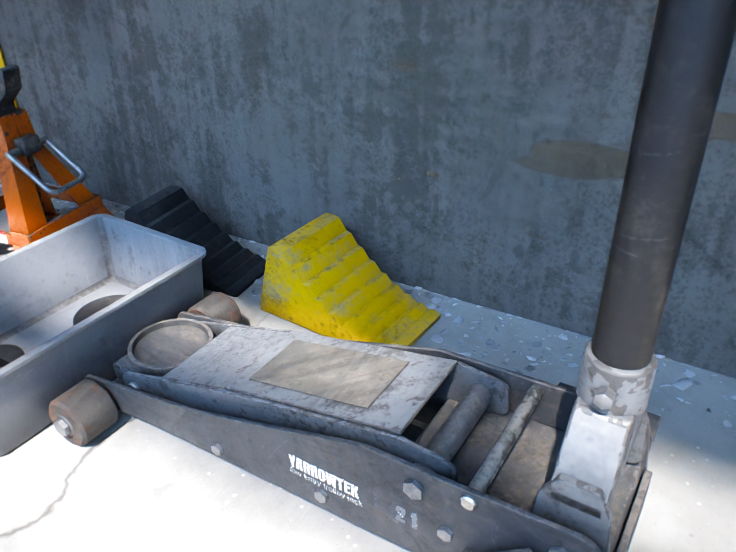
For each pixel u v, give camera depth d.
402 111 0.829
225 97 0.961
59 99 1.150
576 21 0.682
